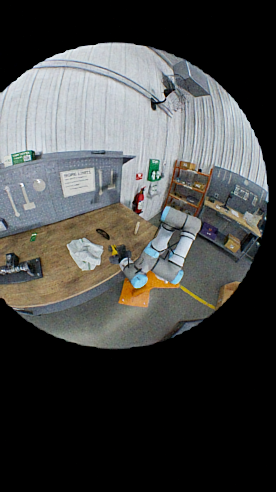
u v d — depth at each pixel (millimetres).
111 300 752
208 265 937
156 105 1052
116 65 441
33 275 334
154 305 637
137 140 1133
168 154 1750
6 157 299
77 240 696
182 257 239
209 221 1693
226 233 1251
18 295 160
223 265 765
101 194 1074
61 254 556
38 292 257
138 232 817
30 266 355
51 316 358
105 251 630
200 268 954
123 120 898
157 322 391
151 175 1592
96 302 710
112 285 831
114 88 636
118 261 389
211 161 1415
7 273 224
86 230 814
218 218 1472
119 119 860
